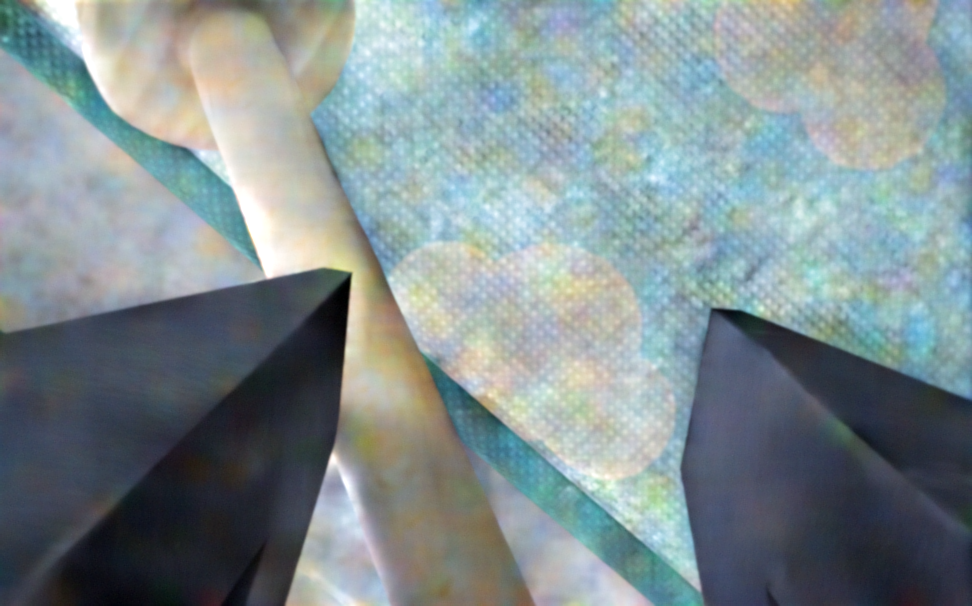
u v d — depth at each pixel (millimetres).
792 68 257
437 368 268
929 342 272
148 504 59
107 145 287
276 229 116
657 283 265
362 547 310
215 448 68
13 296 293
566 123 257
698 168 261
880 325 270
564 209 261
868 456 71
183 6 140
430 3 251
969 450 72
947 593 63
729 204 262
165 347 74
